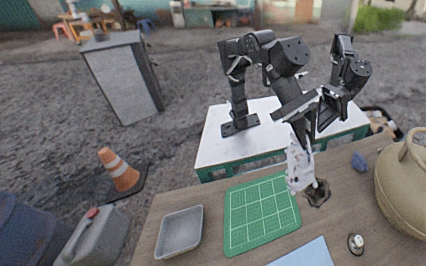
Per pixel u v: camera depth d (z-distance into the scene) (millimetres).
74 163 1141
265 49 291
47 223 641
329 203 478
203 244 363
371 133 1277
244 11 5319
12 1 3440
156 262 318
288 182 255
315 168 581
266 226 413
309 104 320
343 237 401
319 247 378
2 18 3498
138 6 4573
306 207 465
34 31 3852
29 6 3615
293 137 357
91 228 675
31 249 563
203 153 570
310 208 463
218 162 546
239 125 671
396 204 374
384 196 409
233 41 443
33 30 3838
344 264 350
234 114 616
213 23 5174
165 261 323
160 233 348
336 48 726
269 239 387
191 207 409
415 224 337
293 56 262
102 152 917
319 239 393
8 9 3469
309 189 513
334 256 364
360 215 450
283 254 363
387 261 354
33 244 570
